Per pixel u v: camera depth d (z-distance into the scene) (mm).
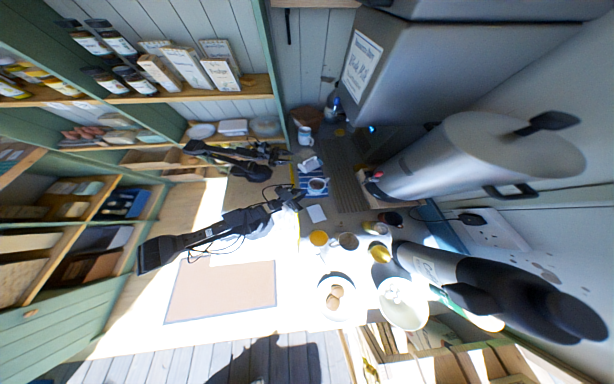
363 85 323
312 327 388
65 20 398
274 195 808
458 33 207
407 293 419
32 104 516
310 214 538
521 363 310
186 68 498
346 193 619
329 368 866
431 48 224
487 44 225
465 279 266
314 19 509
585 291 252
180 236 328
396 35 213
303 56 623
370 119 384
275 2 389
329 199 606
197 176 1423
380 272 461
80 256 1007
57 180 1073
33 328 688
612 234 224
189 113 879
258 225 639
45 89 559
